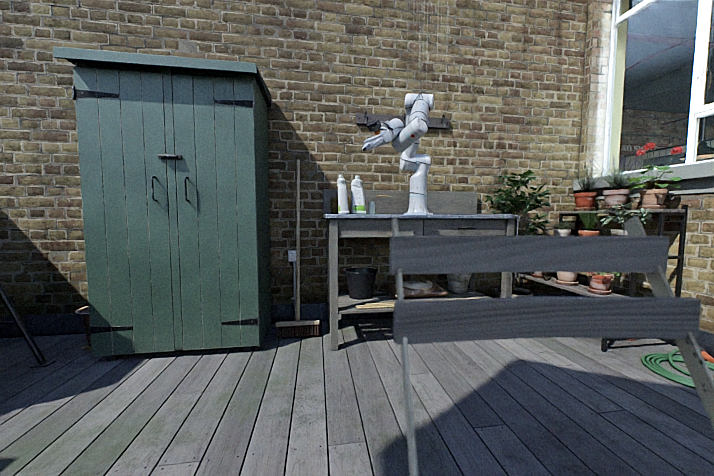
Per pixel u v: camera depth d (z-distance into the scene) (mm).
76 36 1983
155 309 1705
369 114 2309
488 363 1695
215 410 1276
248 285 1779
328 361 1713
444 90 2417
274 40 2180
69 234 2062
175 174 1672
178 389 1431
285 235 2296
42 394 1387
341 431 1154
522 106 2537
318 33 2228
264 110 2058
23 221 2010
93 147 1597
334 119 2292
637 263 425
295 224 2300
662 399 1364
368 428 1171
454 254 412
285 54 2202
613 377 1551
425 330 369
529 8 2483
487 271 421
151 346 1716
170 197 1675
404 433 1144
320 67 2245
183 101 1651
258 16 2155
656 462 1012
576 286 2151
